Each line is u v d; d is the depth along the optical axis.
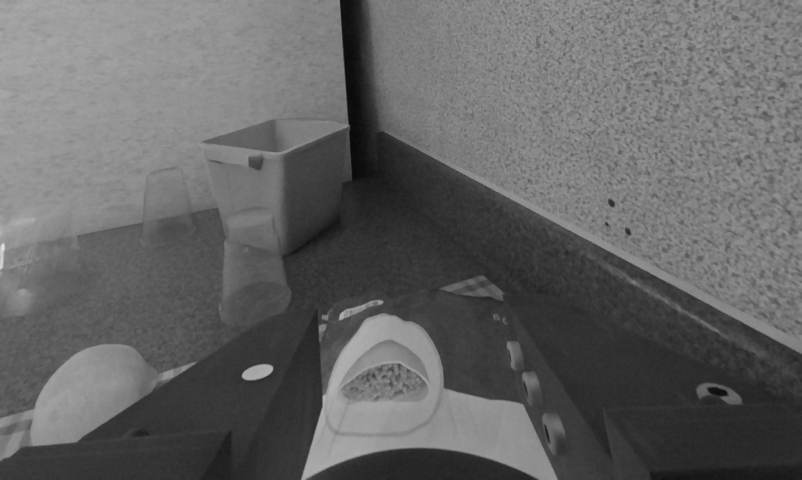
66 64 0.653
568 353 0.094
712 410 0.062
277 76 0.758
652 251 0.327
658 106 0.315
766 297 0.261
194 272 0.511
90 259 0.559
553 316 0.113
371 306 0.326
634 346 0.095
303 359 0.113
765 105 0.255
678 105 0.302
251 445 0.075
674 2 0.300
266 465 0.081
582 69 0.376
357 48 0.919
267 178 0.524
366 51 0.870
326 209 0.592
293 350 0.108
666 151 0.312
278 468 0.086
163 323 0.424
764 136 0.256
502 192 0.484
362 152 0.932
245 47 0.742
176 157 0.700
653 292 0.308
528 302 0.124
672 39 0.303
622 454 0.060
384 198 0.686
